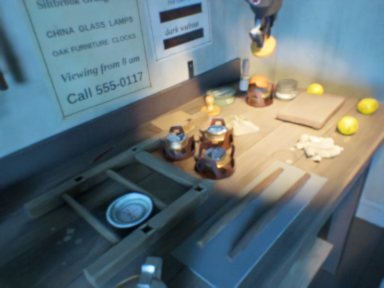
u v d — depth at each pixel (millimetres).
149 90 1017
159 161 777
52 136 817
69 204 672
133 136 960
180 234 593
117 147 908
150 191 714
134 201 669
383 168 1471
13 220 670
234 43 1279
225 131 831
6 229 648
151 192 711
